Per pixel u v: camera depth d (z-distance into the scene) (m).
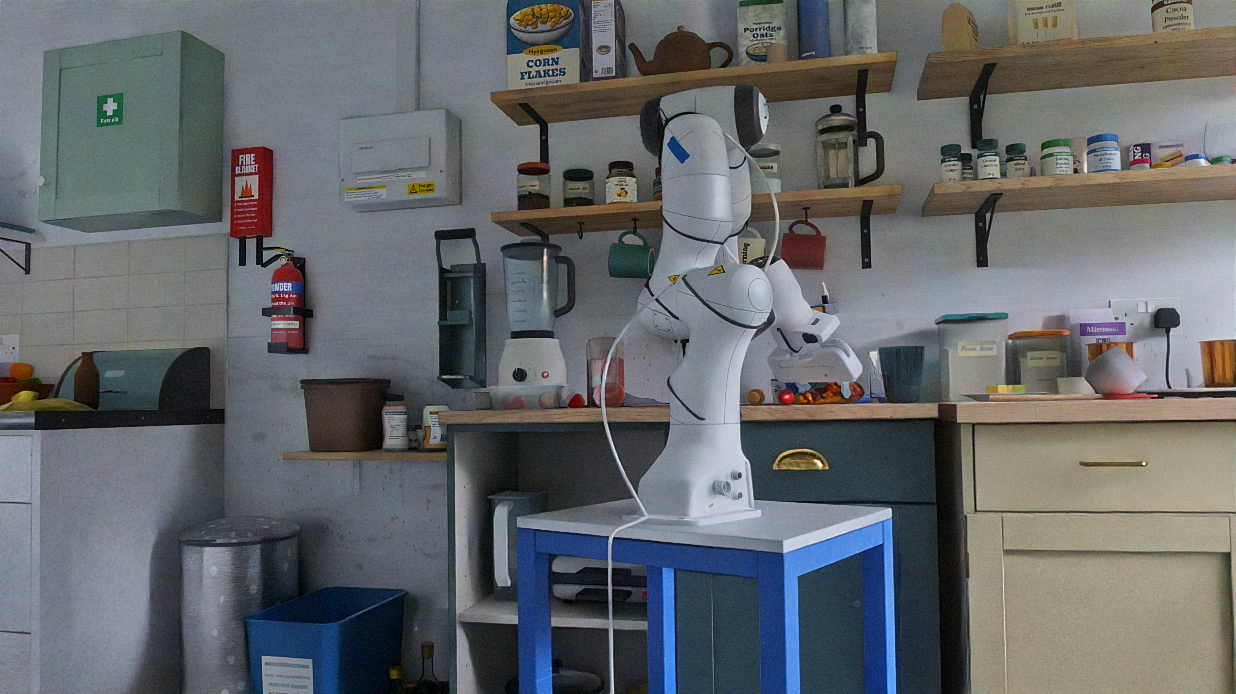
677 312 1.365
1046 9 1.843
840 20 2.116
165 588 2.218
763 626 1.100
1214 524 1.446
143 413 2.160
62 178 2.434
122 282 2.566
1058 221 1.979
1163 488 1.484
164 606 2.212
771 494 1.677
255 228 2.422
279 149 2.469
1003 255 2.004
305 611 2.215
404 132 2.262
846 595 1.643
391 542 2.330
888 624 1.364
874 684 1.364
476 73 2.336
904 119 2.070
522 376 1.990
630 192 2.056
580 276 2.241
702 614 1.697
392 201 2.265
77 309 2.601
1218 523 1.445
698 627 1.698
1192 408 1.454
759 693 1.672
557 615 1.815
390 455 2.086
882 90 2.067
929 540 1.606
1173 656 1.458
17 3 2.727
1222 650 1.441
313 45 2.460
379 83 2.404
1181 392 1.525
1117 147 1.776
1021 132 2.007
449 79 2.354
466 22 2.351
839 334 2.083
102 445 2.036
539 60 2.151
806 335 1.644
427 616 2.296
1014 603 1.522
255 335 2.458
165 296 2.528
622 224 2.145
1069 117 1.983
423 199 2.248
